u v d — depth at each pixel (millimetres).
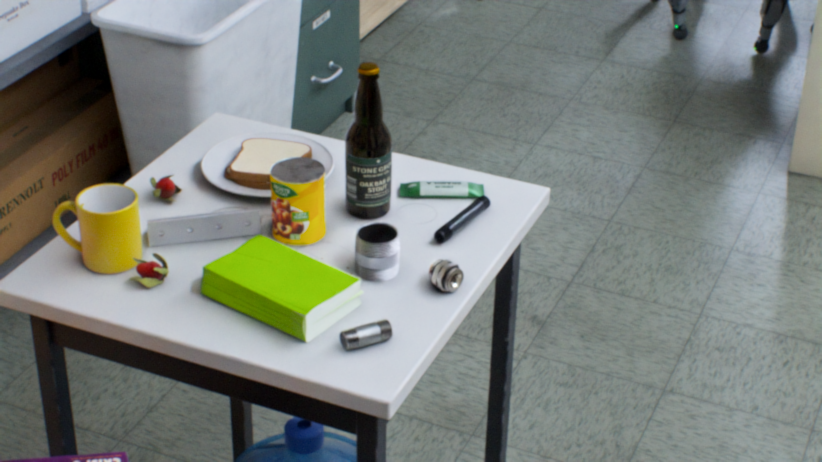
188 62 2904
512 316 2238
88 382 2929
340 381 1734
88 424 2814
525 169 3750
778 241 3470
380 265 1910
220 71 2992
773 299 3252
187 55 2895
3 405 2858
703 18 4657
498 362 2281
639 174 3742
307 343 1800
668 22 4620
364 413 1767
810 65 3607
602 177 3723
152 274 1887
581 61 4343
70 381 2930
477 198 2084
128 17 3064
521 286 3273
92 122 3298
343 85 3860
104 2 3221
